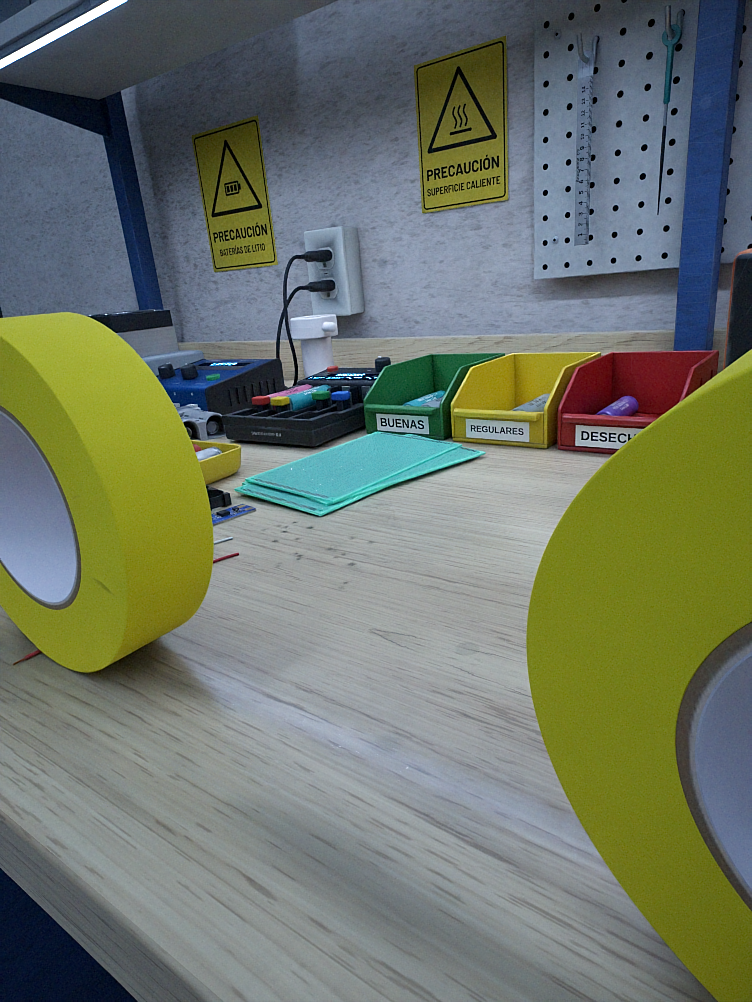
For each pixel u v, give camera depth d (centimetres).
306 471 48.0
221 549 37.2
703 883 10.8
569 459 47.8
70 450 20.4
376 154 84.2
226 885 16.2
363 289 91.9
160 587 22.3
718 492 7.8
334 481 45.4
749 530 7.7
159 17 73.5
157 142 106.8
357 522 39.3
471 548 34.2
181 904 15.9
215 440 64.6
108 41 79.0
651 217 66.1
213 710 22.9
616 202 67.5
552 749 12.2
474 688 22.8
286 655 25.9
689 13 59.4
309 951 14.5
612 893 15.1
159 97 103.4
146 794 19.4
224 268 106.6
